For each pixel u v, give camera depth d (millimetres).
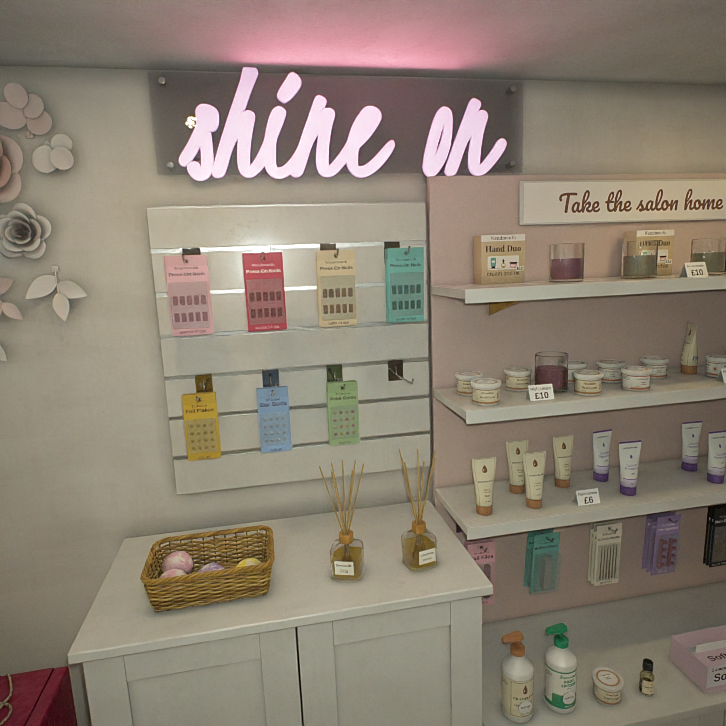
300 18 985
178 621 1014
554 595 1605
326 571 1160
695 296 1533
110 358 1286
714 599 1640
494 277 1341
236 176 1275
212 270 1263
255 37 1058
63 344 1260
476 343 1423
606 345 1502
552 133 1412
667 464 1568
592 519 1308
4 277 1213
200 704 1043
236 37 1054
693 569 1694
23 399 1263
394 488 1488
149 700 1021
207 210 1239
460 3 952
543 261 1423
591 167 1449
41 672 1228
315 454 1387
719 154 1519
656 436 1585
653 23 1067
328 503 1457
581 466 1550
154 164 1236
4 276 1213
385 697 1124
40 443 1286
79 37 1026
